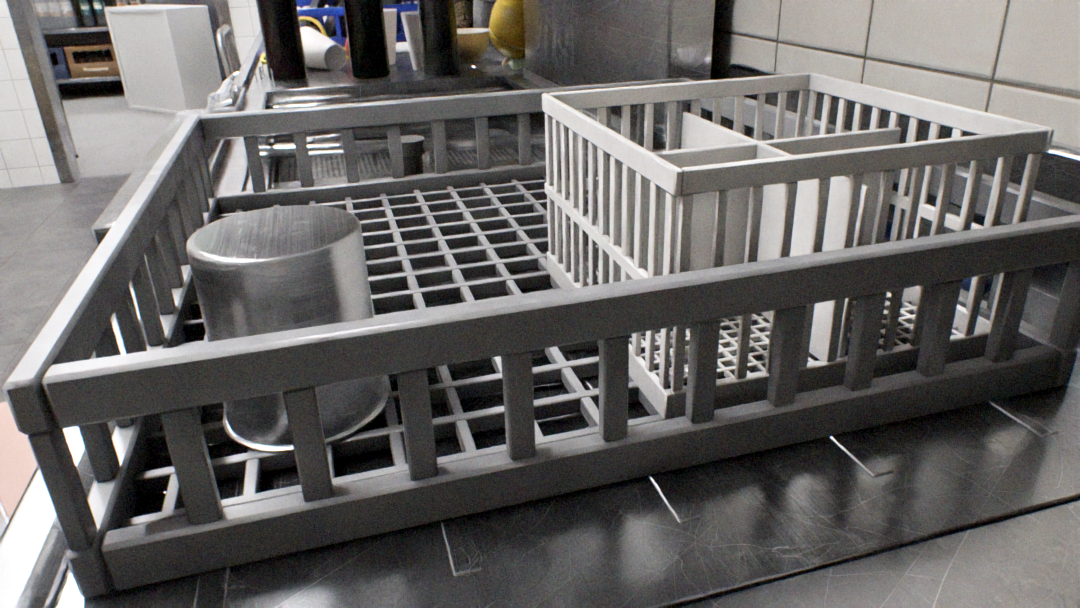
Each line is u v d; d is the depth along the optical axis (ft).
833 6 2.454
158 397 0.919
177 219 1.813
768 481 1.184
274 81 5.035
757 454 1.247
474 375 1.500
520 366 1.058
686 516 1.110
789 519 1.105
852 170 1.182
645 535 1.082
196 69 18.970
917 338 1.366
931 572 1.006
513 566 1.035
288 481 1.214
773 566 1.023
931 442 1.264
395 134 2.464
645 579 1.008
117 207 2.796
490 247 2.031
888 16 2.228
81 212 12.027
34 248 10.576
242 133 2.324
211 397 0.939
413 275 1.875
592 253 1.521
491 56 5.914
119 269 1.248
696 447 1.202
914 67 2.159
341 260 1.162
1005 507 1.116
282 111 2.335
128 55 19.486
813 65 2.596
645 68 3.191
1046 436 1.271
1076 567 1.007
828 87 1.799
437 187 2.565
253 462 1.201
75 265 9.948
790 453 1.247
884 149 1.184
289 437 1.212
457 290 1.806
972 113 1.411
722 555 1.043
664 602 0.972
